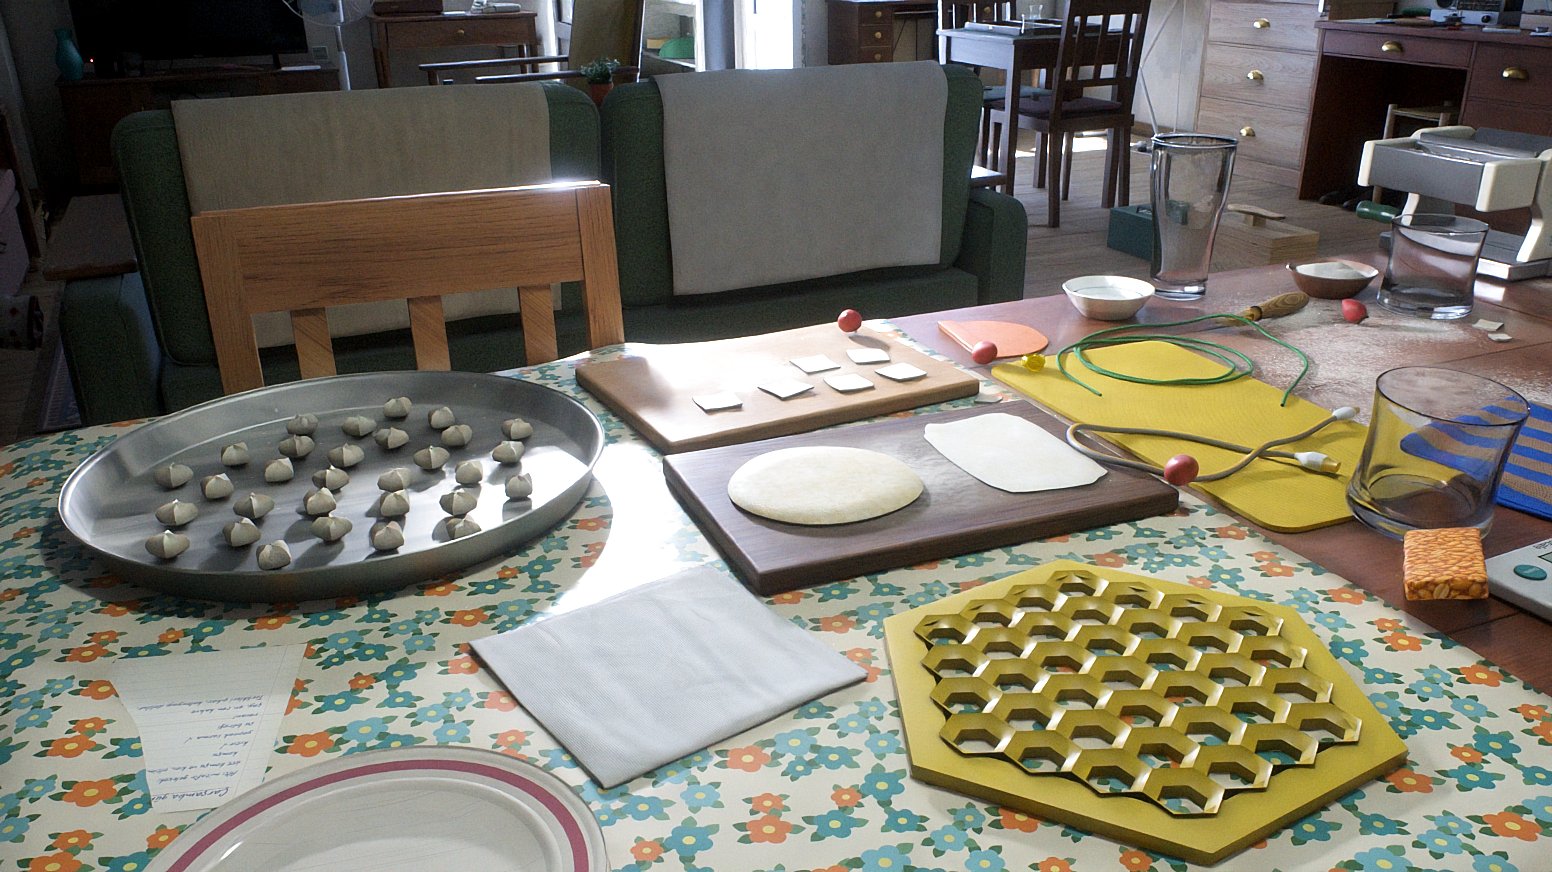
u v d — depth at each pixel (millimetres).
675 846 576
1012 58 4975
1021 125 5127
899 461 928
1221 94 6115
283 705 681
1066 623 737
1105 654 723
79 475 906
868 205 2579
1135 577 787
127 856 570
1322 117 5444
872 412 1069
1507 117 4598
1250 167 6041
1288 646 710
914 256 2667
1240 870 554
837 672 702
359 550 848
